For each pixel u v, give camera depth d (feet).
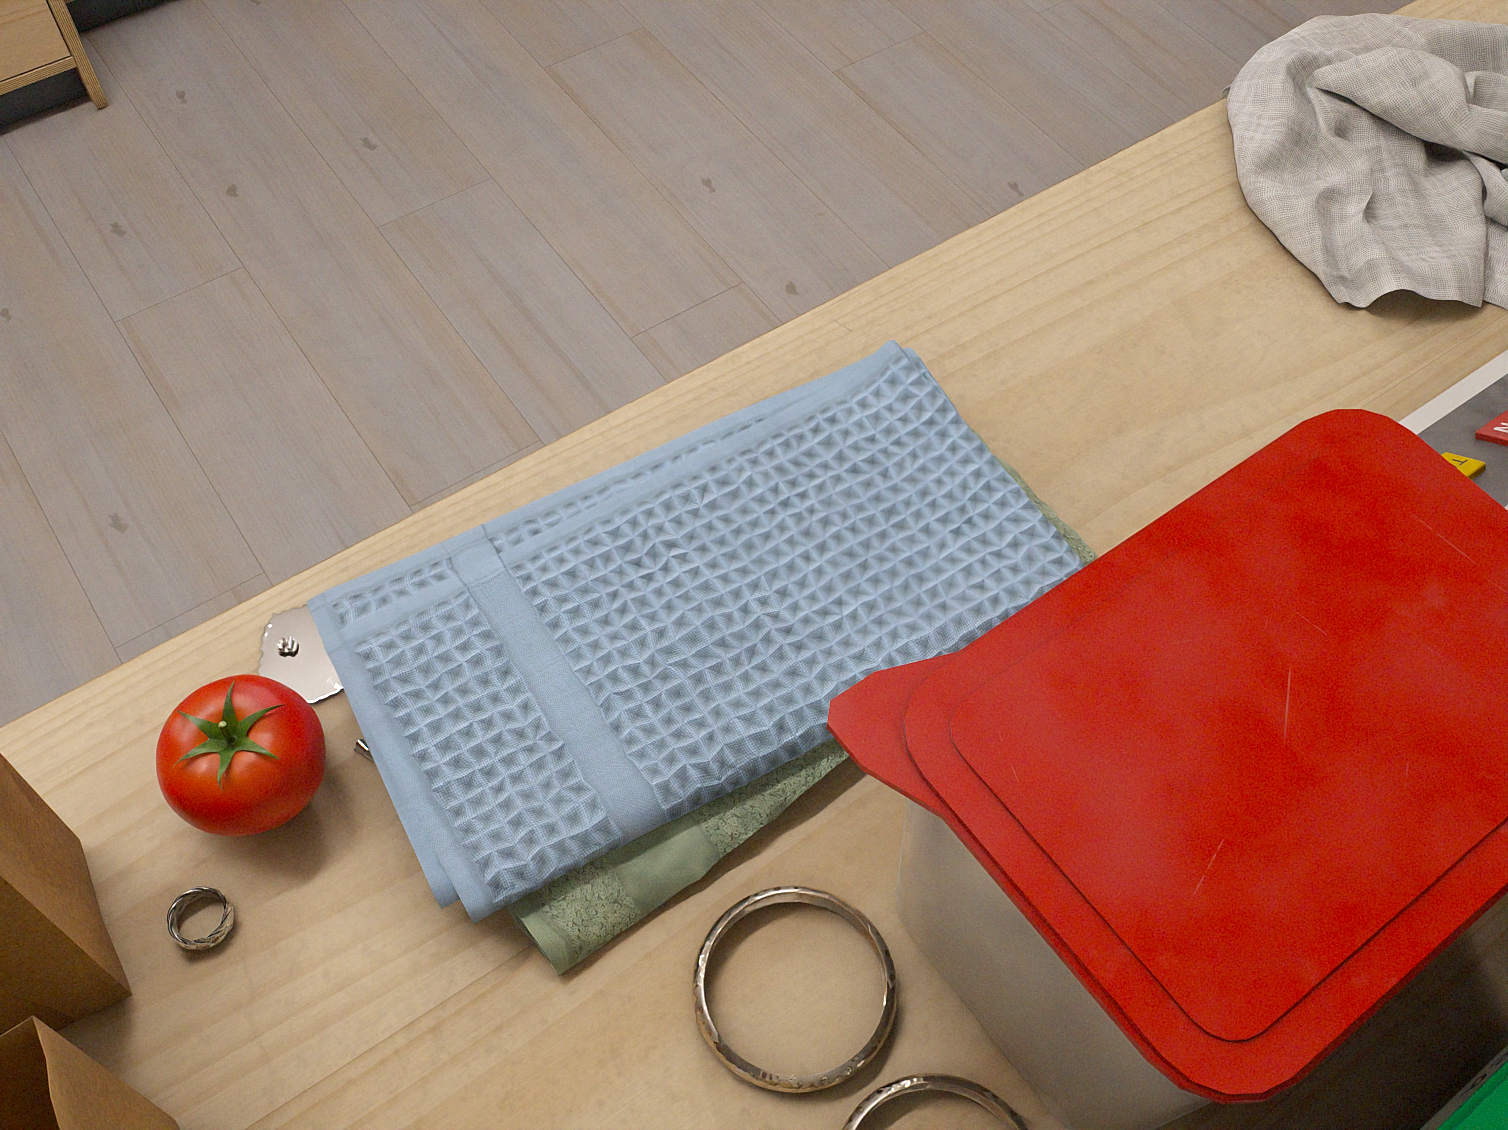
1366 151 2.335
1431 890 1.200
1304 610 1.346
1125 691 1.293
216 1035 1.556
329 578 1.882
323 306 6.083
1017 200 6.555
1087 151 6.752
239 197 6.433
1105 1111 1.418
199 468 5.598
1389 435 1.471
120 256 6.214
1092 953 1.163
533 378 5.894
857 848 1.695
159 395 5.794
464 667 1.714
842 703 1.292
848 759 1.758
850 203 6.514
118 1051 1.543
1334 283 2.190
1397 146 2.340
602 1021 1.576
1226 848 1.212
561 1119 1.518
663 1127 1.516
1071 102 6.945
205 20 7.120
